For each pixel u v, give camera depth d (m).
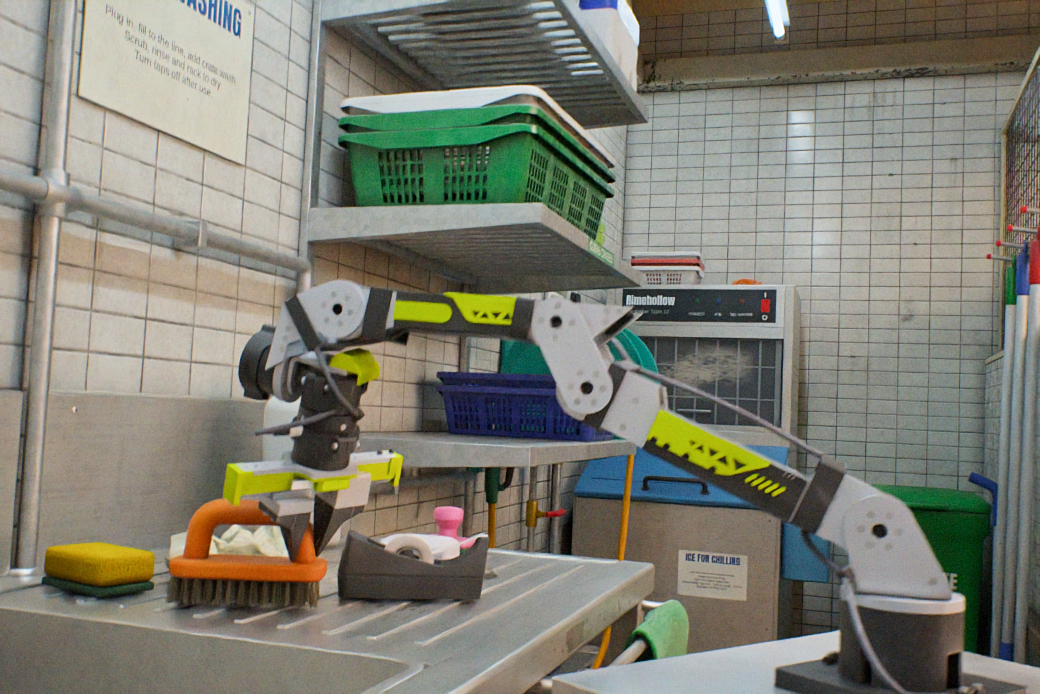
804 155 3.728
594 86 2.117
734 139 3.813
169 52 1.357
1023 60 3.448
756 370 3.330
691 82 3.805
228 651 0.865
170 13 1.357
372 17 1.689
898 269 3.595
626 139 3.944
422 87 2.137
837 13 3.728
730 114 3.825
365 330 0.940
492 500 2.424
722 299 3.362
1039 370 2.407
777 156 3.758
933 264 3.560
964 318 3.515
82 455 1.198
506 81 2.096
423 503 2.190
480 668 0.795
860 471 3.585
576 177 1.842
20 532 1.108
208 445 1.429
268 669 0.852
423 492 2.189
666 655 1.158
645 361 2.672
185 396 1.404
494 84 2.143
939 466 3.505
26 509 1.109
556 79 2.069
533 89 1.595
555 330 0.889
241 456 1.505
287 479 0.964
